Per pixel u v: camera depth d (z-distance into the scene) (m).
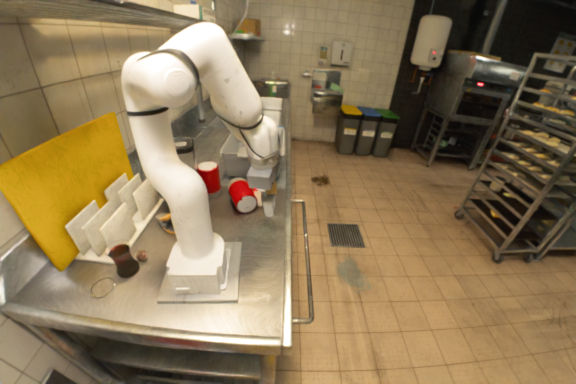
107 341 0.714
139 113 0.404
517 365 1.139
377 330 1.338
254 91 0.436
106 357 0.672
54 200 0.493
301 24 2.978
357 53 3.173
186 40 0.311
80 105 0.649
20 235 0.486
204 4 1.554
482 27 2.899
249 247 0.671
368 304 1.488
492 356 1.191
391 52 3.151
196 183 0.422
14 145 0.462
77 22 0.590
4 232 0.447
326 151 3.584
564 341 1.239
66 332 0.613
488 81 2.622
